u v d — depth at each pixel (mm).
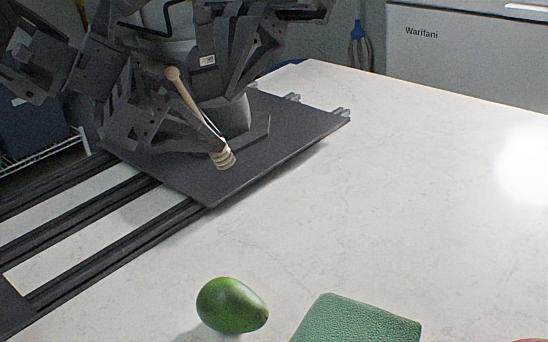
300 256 824
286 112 1165
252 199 966
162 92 1191
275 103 1209
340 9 2564
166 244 883
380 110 1206
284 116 1149
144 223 939
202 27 964
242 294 683
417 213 883
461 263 776
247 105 1092
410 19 1588
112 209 974
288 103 1202
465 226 843
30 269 866
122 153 1086
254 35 492
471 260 779
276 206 940
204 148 486
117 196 973
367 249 822
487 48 1462
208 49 1003
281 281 783
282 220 905
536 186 910
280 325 714
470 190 920
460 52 1523
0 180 2571
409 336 658
